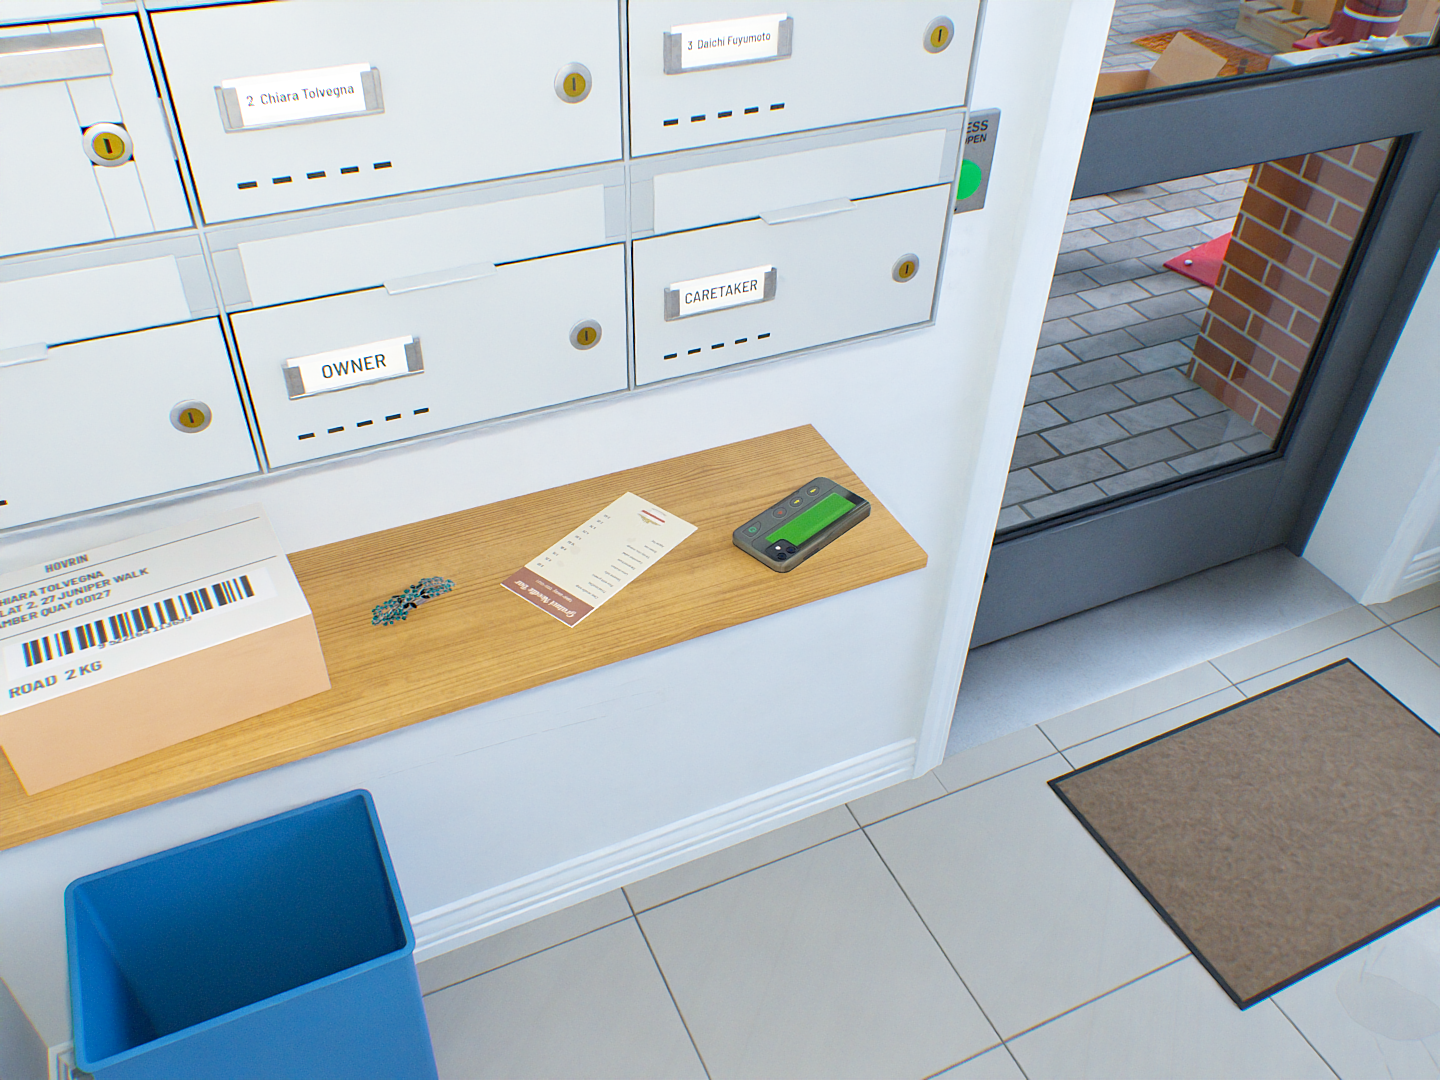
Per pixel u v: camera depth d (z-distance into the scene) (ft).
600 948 5.960
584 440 4.441
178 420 2.834
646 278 3.156
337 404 2.994
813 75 3.007
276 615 3.483
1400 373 7.318
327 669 3.773
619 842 6.066
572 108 2.793
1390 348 7.294
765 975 5.872
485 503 4.422
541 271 3.013
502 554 4.211
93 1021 4.306
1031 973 5.918
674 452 4.663
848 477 4.604
